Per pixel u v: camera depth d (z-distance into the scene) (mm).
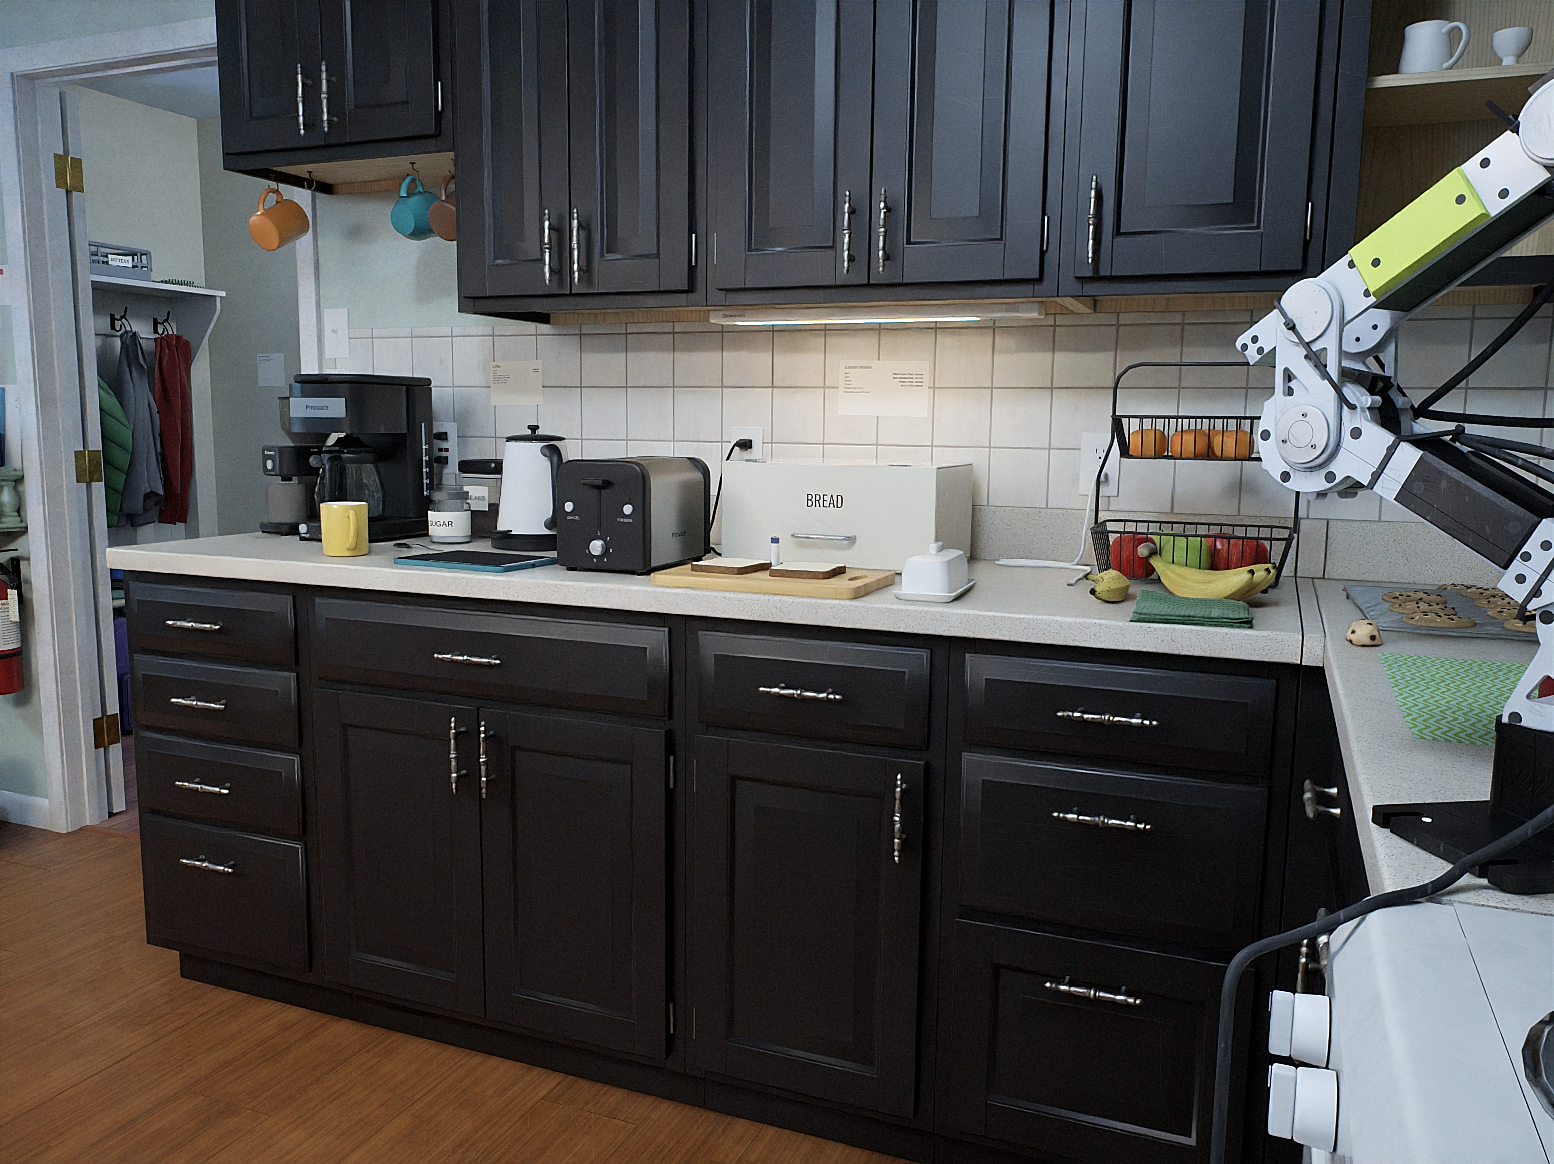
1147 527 2109
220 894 2313
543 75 2160
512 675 1990
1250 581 1676
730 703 1842
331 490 2379
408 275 2717
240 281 5274
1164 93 1776
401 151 2319
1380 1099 494
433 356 2715
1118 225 1826
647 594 1859
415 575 2024
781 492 2090
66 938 2702
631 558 1978
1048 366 2202
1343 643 1449
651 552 1995
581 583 1904
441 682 2052
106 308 4899
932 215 1928
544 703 1984
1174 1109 1663
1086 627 1609
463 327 2675
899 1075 1811
